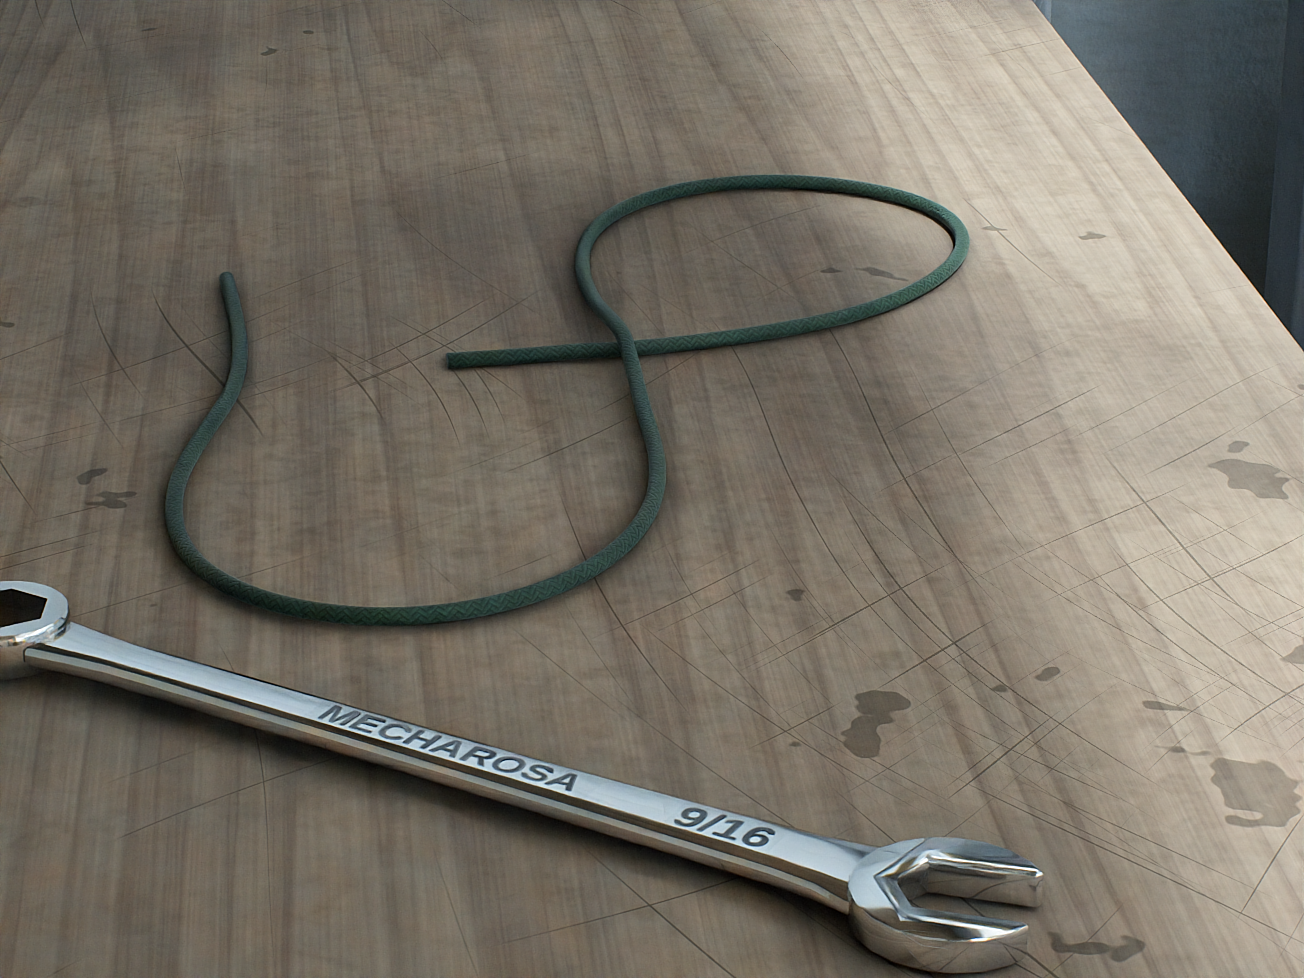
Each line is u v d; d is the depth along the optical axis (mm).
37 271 785
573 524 655
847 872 520
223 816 547
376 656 601
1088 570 638
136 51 955
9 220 819
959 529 655
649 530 653
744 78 935
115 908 519
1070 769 565
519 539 648
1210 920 519
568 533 651
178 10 996
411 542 646
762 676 596
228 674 578
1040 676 597
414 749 555
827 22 990
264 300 768
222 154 868
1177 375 732
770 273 788
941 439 697
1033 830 545
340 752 560
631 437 696
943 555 644
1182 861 536
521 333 750
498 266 791
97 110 903
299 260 793
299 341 744
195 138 880
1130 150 879
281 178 850
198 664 582
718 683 593
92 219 820
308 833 542
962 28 986
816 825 546
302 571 634
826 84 931
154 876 528
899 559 642
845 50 963
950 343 748
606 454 687
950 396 719
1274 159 1462
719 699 587
